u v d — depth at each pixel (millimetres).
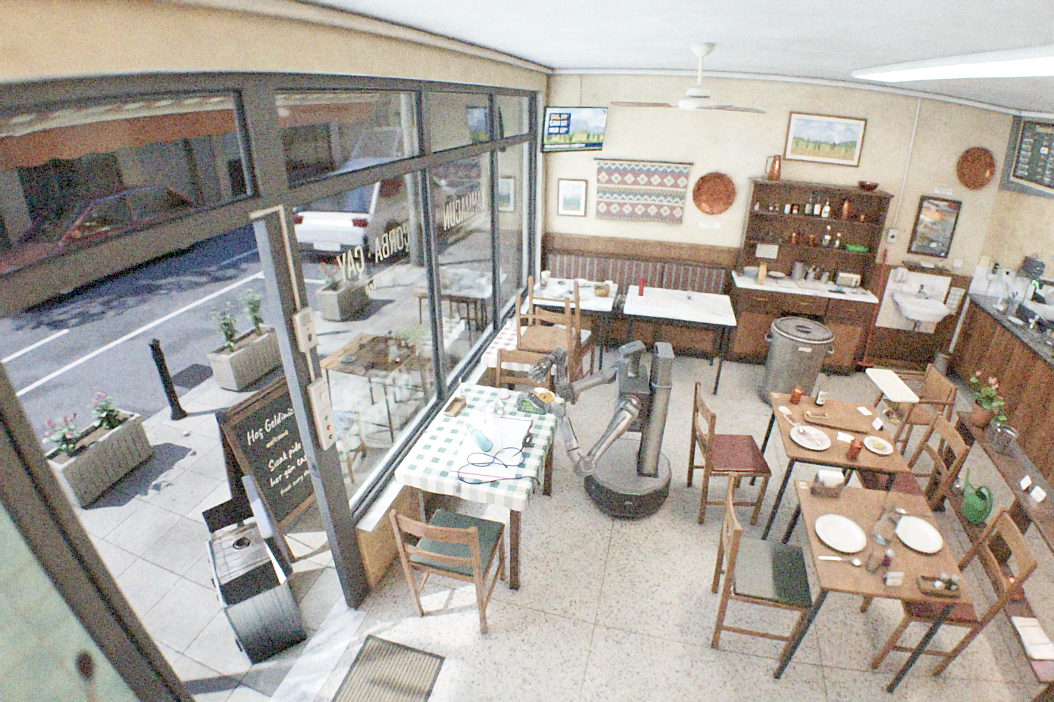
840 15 1483
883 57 2277
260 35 1436
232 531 2506
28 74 838
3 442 949
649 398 2925
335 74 1912
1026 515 2118
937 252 4373
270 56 1495
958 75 2083
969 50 1594
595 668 2330
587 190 5267
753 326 4874
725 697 2146
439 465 2604
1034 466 3197
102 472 3367
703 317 4320
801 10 1503
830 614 2490
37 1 811
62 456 3217
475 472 2549
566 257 5584
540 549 3029
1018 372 3574
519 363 3638
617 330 5344
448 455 2677
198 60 1245
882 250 4577
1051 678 1642
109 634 1230
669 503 3353
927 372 3278
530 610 2644
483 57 3218
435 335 3303
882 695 2031
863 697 2042
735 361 5164
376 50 2051
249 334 5069
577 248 5579
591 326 5425
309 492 3071
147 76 1168
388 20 1975
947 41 1533
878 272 4677
